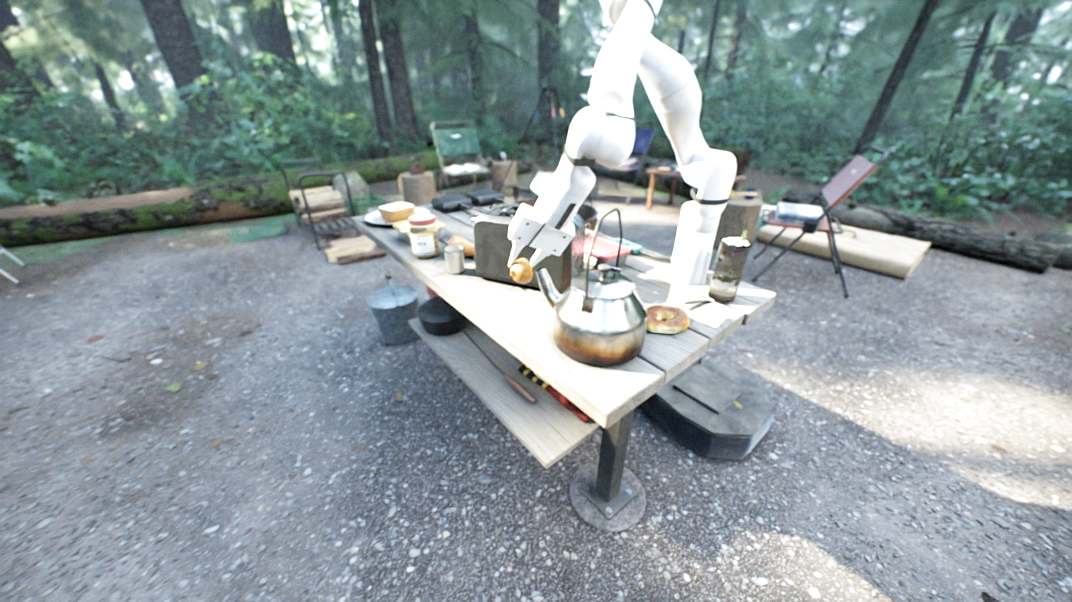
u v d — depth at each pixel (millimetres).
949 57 7894
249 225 3834
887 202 4887
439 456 1392
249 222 3901
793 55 11362
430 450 1412
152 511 1198
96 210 3384
